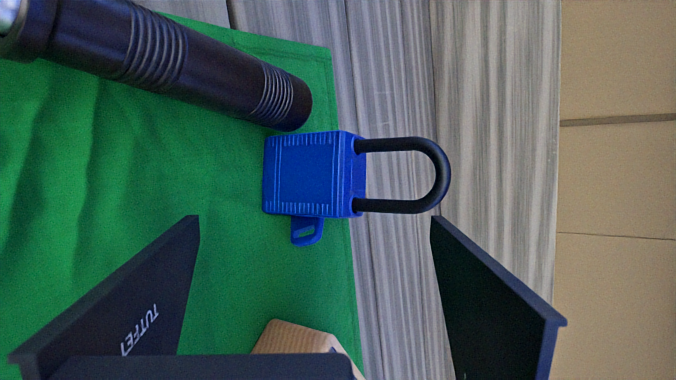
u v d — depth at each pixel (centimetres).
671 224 40.3
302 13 21.2
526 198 42.5
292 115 16.4
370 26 29.0
